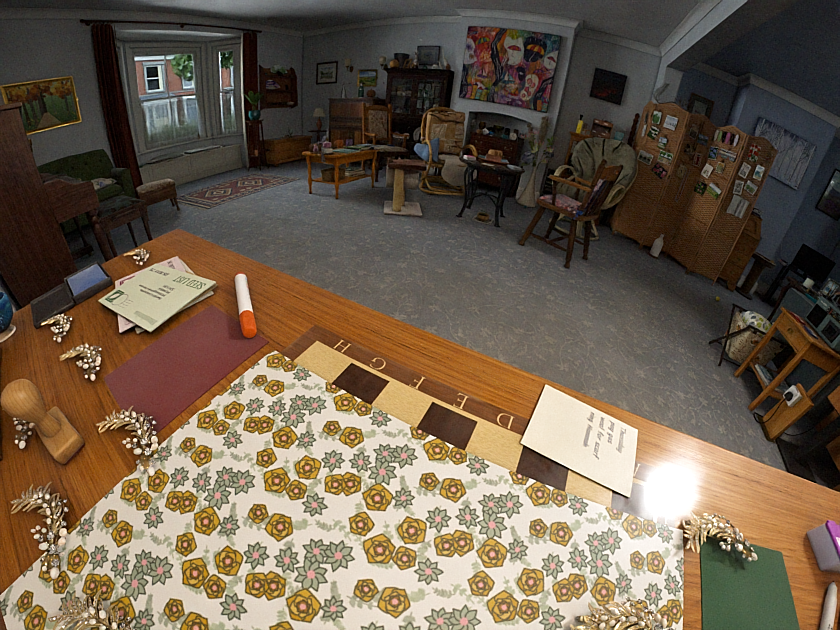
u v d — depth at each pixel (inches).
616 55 100.26
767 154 66.18
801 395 33.76
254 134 161.26
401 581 5.59
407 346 12.39
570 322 66.28
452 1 101.07
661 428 9.69
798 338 36.27
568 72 116.64
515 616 4.93
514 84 123.27
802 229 86.61
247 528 5.99
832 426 26.88
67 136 73.06
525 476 8.19
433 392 10.60
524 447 9.03
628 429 9.59
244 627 4.08
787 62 43.95
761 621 3.41
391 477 7.83
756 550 5.11
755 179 74.32
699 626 3.91
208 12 93.73
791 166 72.11
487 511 7.20
